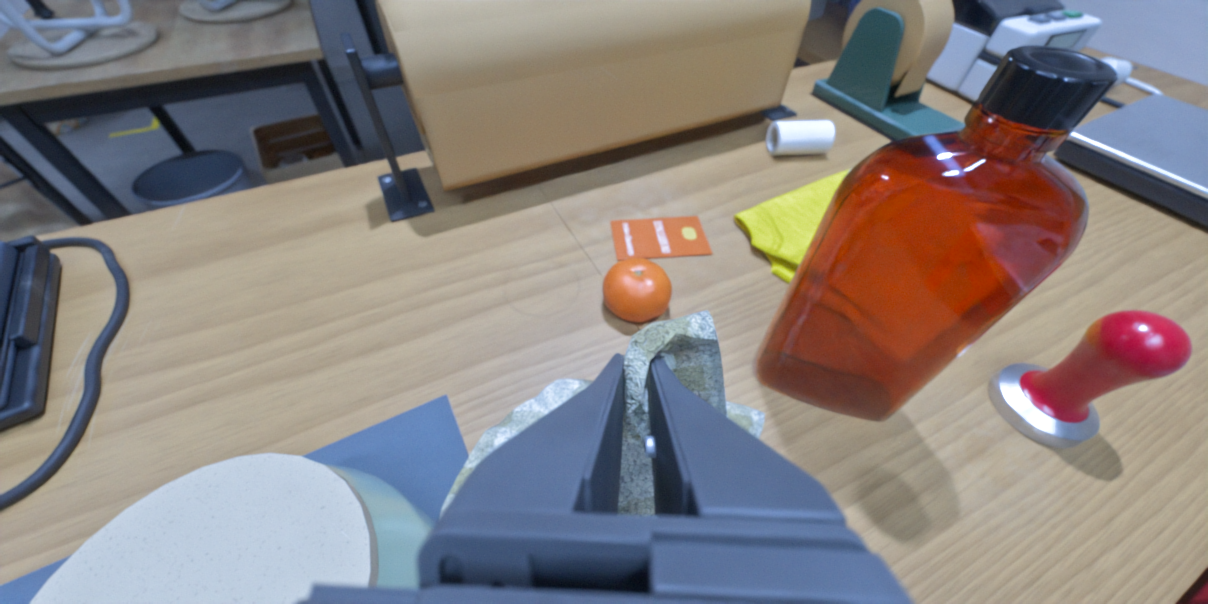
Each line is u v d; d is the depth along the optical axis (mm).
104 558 146
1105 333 245
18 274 328
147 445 270
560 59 368
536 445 81
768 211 413
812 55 901
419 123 362
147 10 1337
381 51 2678
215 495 160
